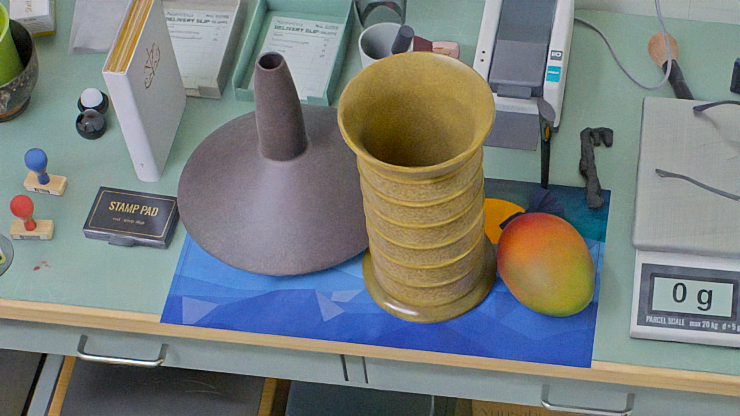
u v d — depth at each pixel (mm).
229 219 1884
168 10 2159
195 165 1952
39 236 1926
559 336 1864
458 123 1758
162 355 1966
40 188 1966
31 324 1976
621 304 1893
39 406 2533
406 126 1782
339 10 2144
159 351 1995
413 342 1856
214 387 2466
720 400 1933
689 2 2157
